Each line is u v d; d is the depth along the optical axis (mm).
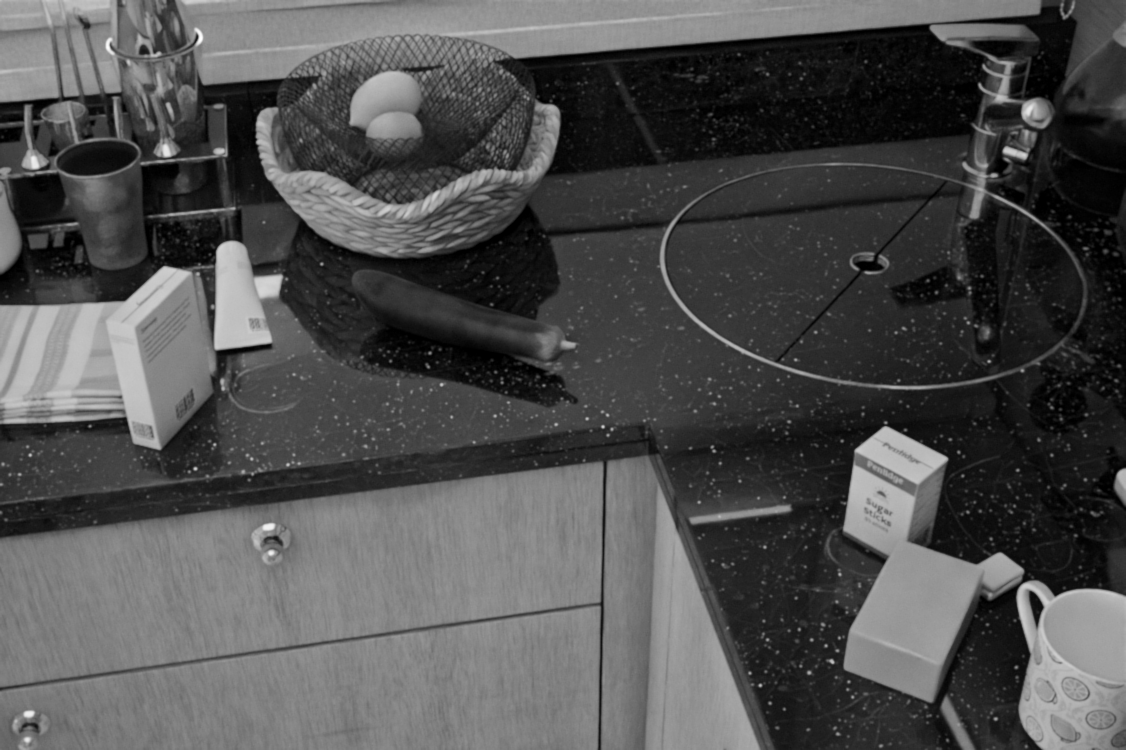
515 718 1444
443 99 1599
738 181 1570
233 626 1298
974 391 1264
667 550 1285
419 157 1398
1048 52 1751
